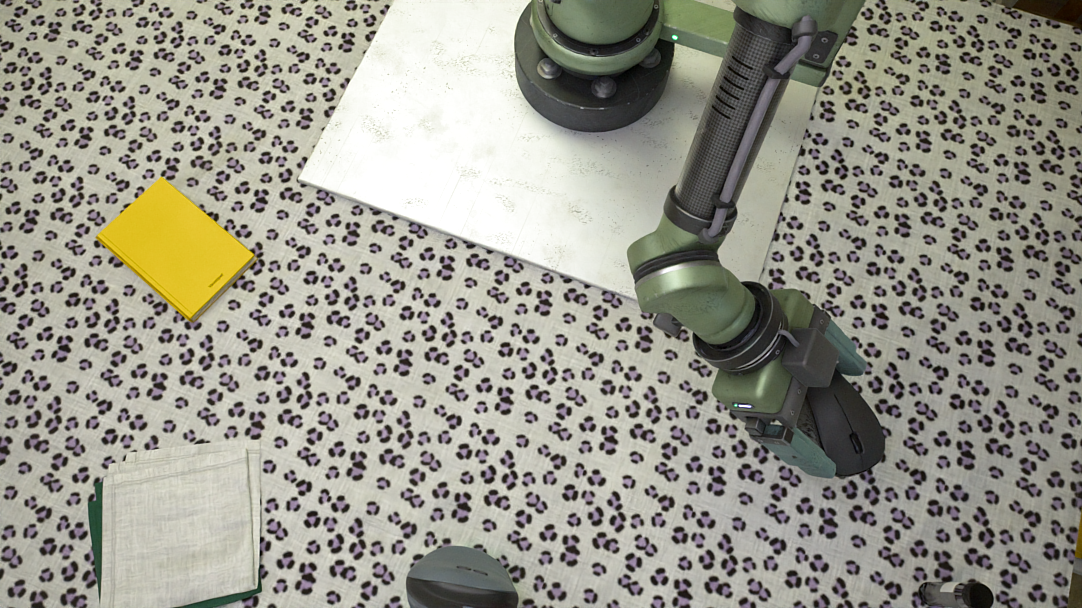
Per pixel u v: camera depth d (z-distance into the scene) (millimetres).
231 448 738
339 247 811
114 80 876
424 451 743
